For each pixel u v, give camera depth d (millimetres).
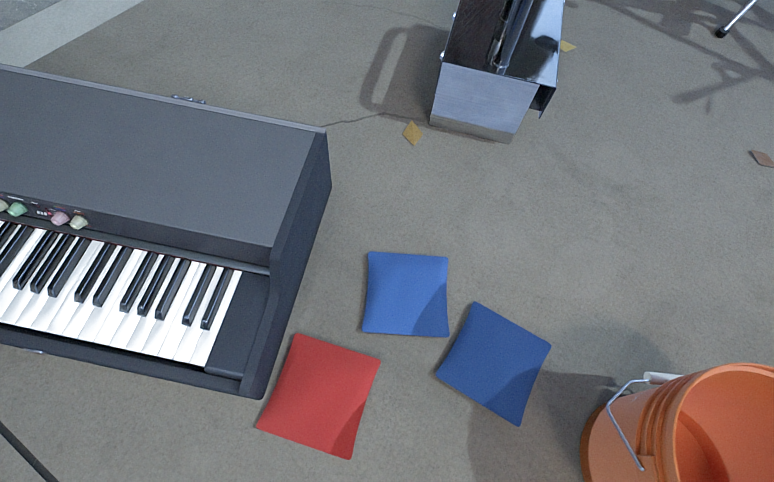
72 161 596
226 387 565
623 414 545
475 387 634
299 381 612
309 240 704
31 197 566
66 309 580
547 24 830
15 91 651
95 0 1035
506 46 720
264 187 598
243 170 610
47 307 579
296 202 590
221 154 621
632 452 465
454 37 789
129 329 573
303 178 611
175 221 562
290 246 589
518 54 779
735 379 501
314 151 636
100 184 581
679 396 446
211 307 584
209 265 613
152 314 585
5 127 617
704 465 620
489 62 762
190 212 570
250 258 609
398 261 722
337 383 614
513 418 621
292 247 601
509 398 627
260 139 640
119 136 624
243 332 577
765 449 538
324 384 610
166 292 589
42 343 575
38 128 620
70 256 605
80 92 659
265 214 577
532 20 832
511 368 642
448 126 903
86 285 588
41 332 628
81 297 583
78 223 596
